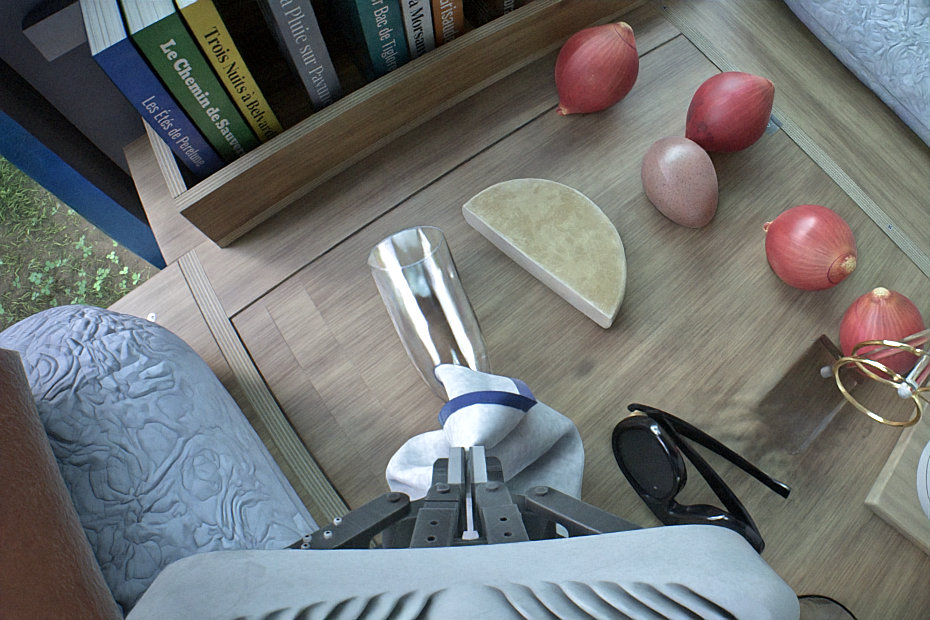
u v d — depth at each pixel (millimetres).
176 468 184
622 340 393
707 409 384
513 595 53
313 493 276
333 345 327
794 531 352
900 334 379
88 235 1016
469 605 50
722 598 58
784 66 586
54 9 224
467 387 264
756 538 297
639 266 426
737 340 418
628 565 61
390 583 51
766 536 345
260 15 365
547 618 51
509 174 433
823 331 442
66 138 284
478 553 60
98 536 142
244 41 369
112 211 491
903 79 534
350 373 322
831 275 401
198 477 189
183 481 182
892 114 601
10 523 102
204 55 254
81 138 303
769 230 437
